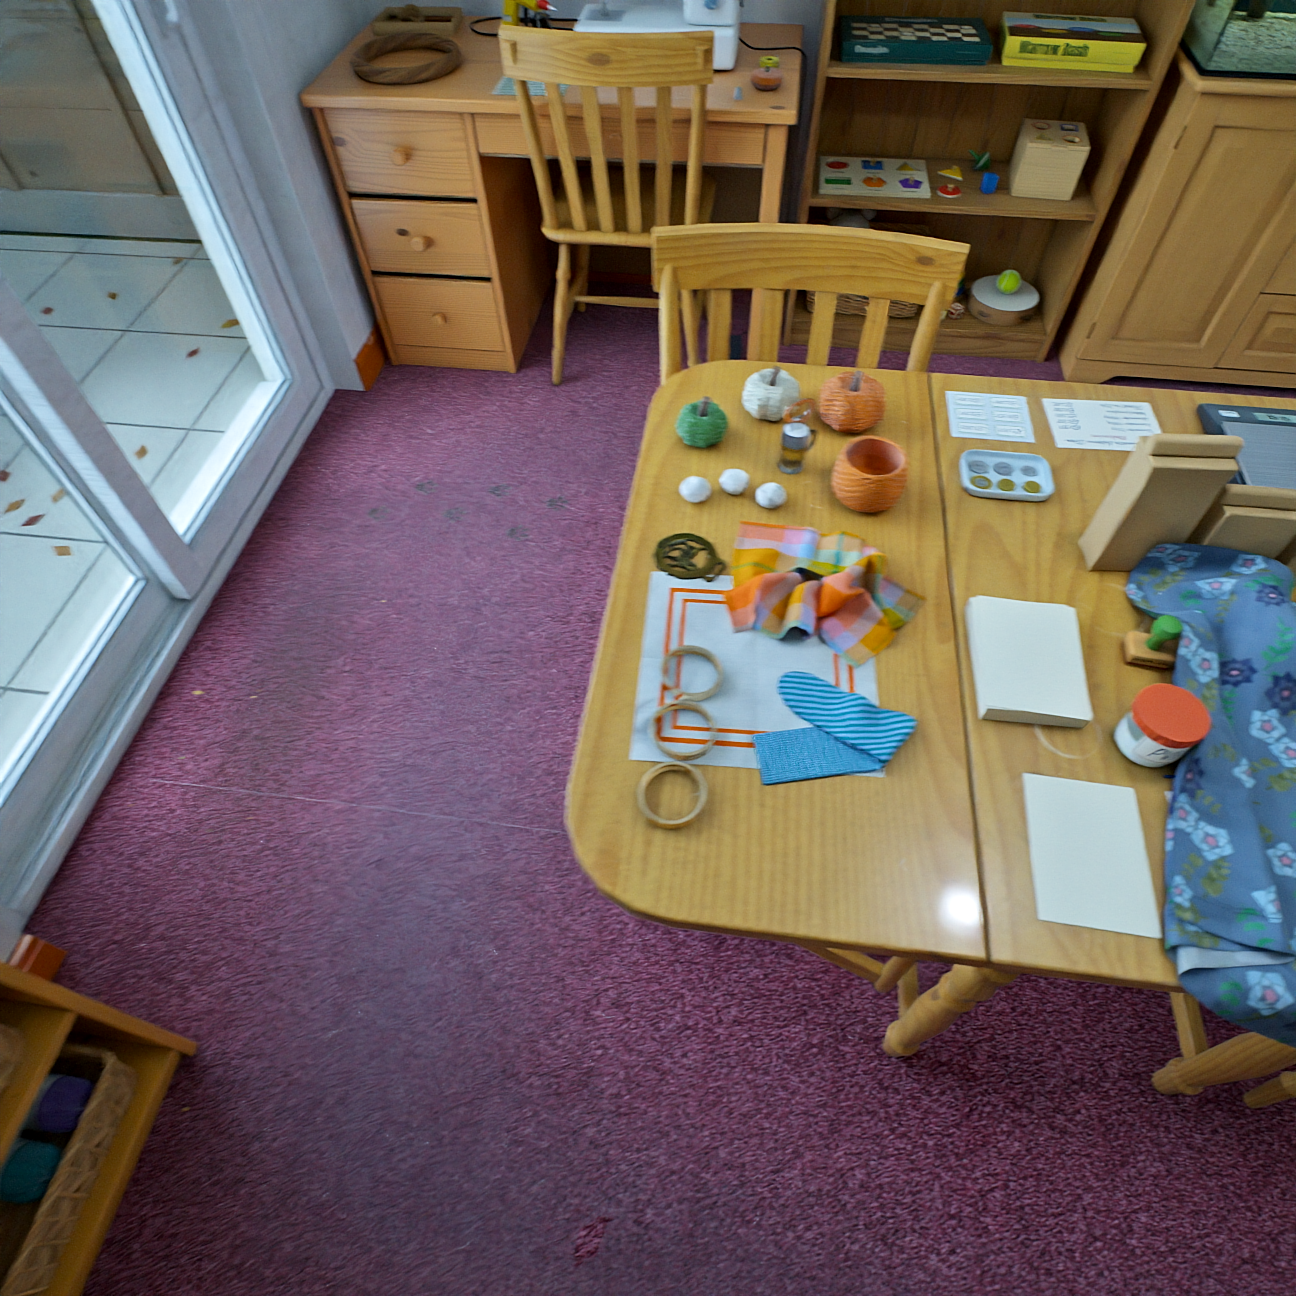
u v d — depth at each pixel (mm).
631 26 1849
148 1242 1206
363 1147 1274
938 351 2456
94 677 1687
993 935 717
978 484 1044
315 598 1939
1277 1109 1279
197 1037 1373
